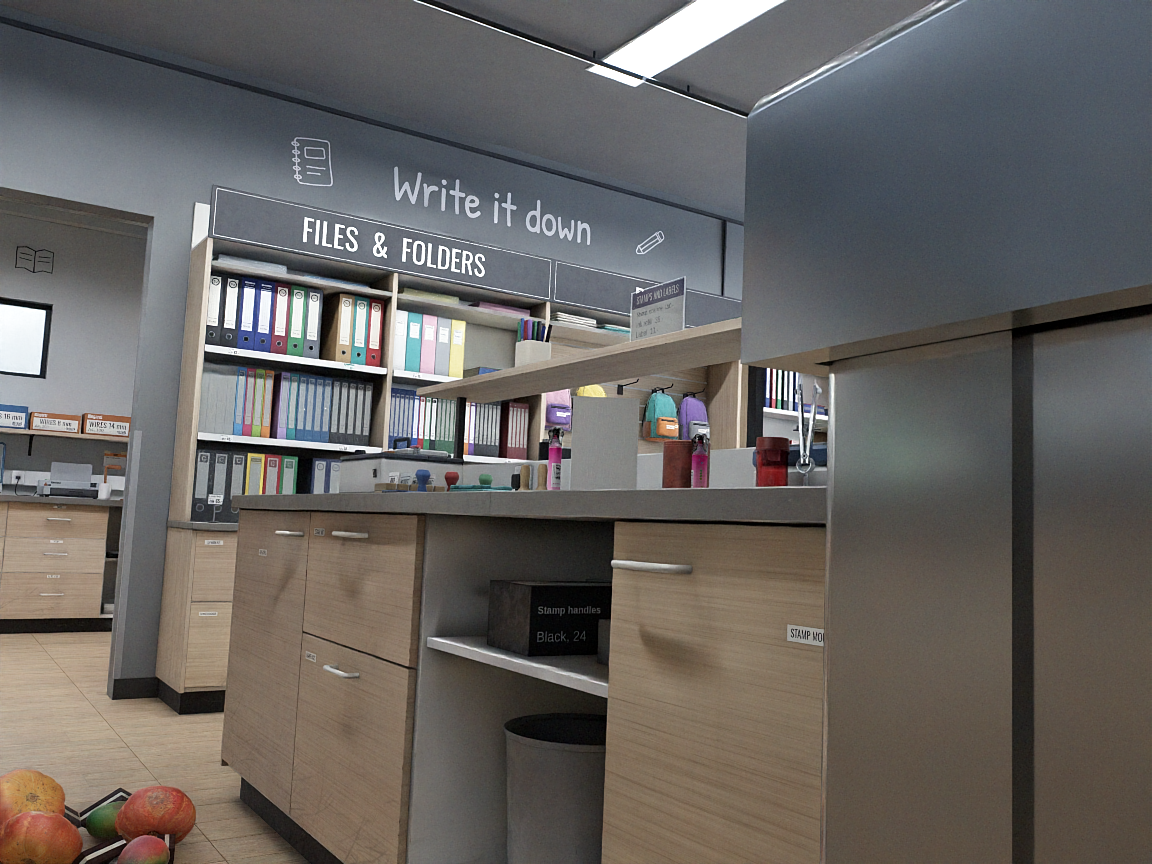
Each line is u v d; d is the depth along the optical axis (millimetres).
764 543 1154
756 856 1120
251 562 2874
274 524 2725
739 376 6157
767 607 1141
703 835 1195
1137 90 74
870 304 96
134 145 4593
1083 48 78
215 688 4192
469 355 5469
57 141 4415
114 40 4572
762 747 1127
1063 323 86
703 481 1713
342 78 4906
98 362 7375
